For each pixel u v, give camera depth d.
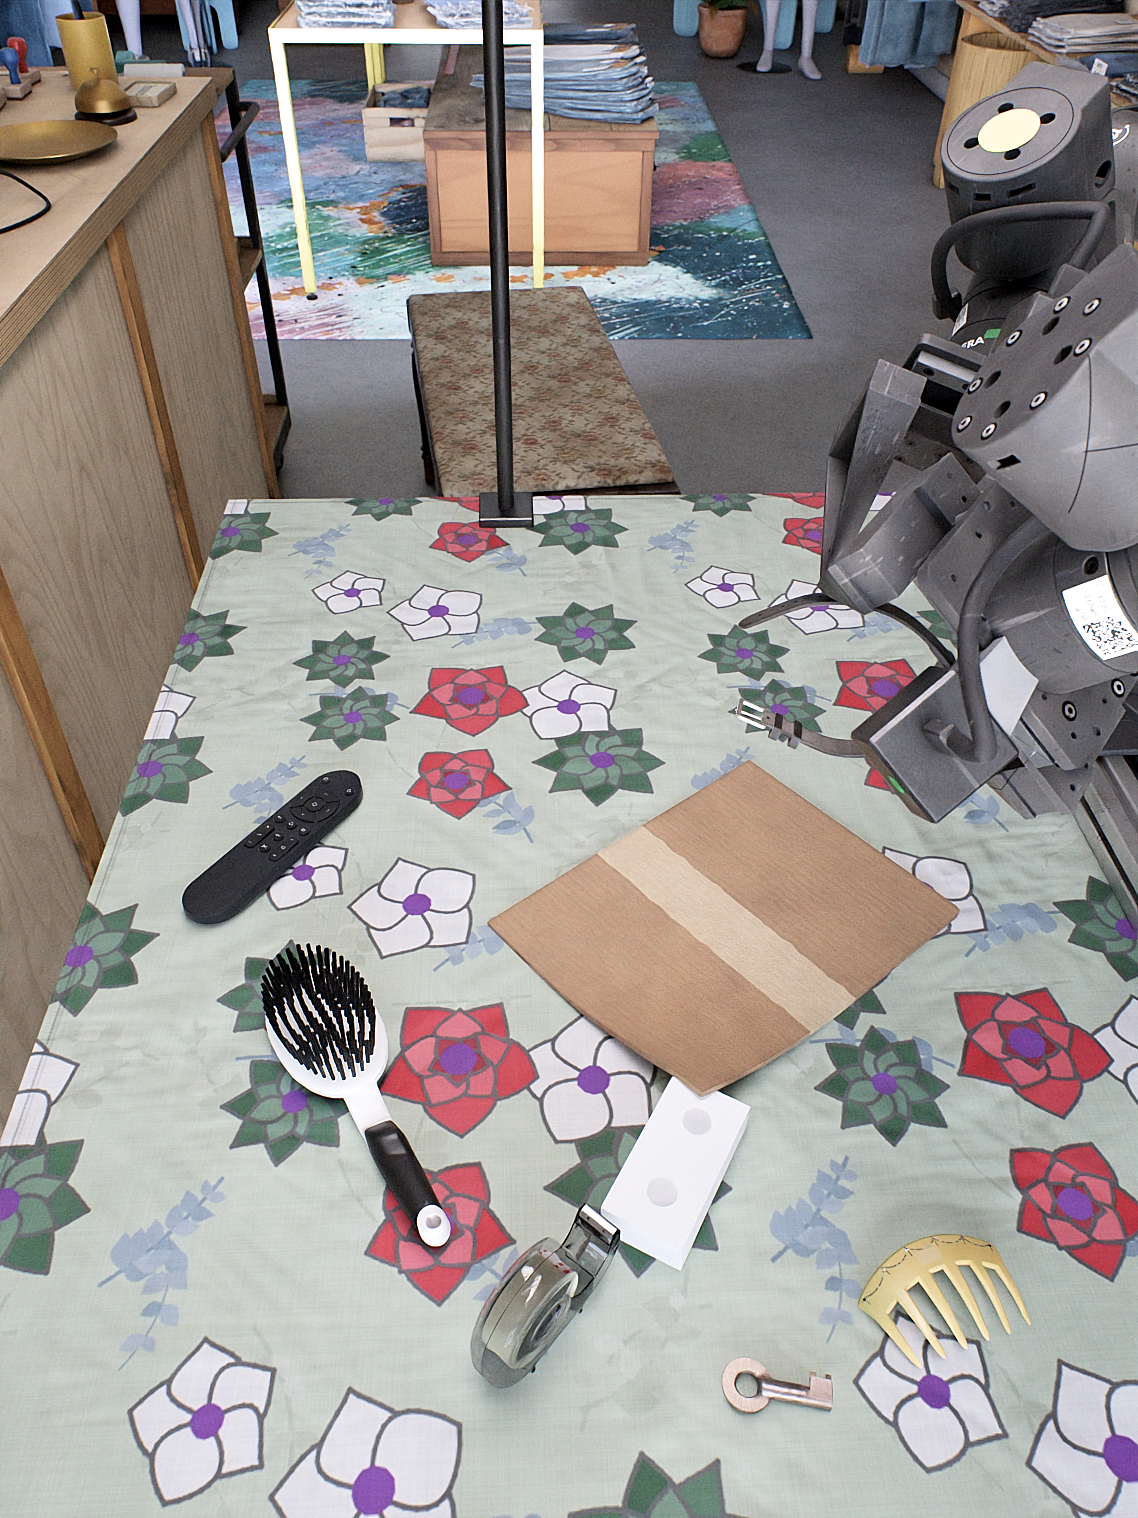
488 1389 0.606
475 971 0.810
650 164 3.697
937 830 0.918
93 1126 0.717
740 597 1.163
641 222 3.815
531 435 1.979
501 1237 0.667
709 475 2.829
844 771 0.969
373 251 4.000
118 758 1.464
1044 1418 0.599
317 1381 0.608
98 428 1.409
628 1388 0.607
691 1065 0.723
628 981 0.797
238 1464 0.579
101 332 1.423
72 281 1.335
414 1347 0.622
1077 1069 0.755
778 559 1.217
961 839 0.911
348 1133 0.716
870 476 0.547
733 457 2.900
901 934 0.833
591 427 2.005
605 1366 0.615
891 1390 0.608
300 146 4.984
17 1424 0.592
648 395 3.165
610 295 3.712
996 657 0.430
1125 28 3.721
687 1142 0.684
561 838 0.908
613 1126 0.721
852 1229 0.673
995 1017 0.785
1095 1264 0.659
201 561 1.799
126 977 0.803
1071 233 0.537
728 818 0.920
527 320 2.365
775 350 3.403
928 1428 0.595
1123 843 0.855
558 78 3.701
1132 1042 0.771
